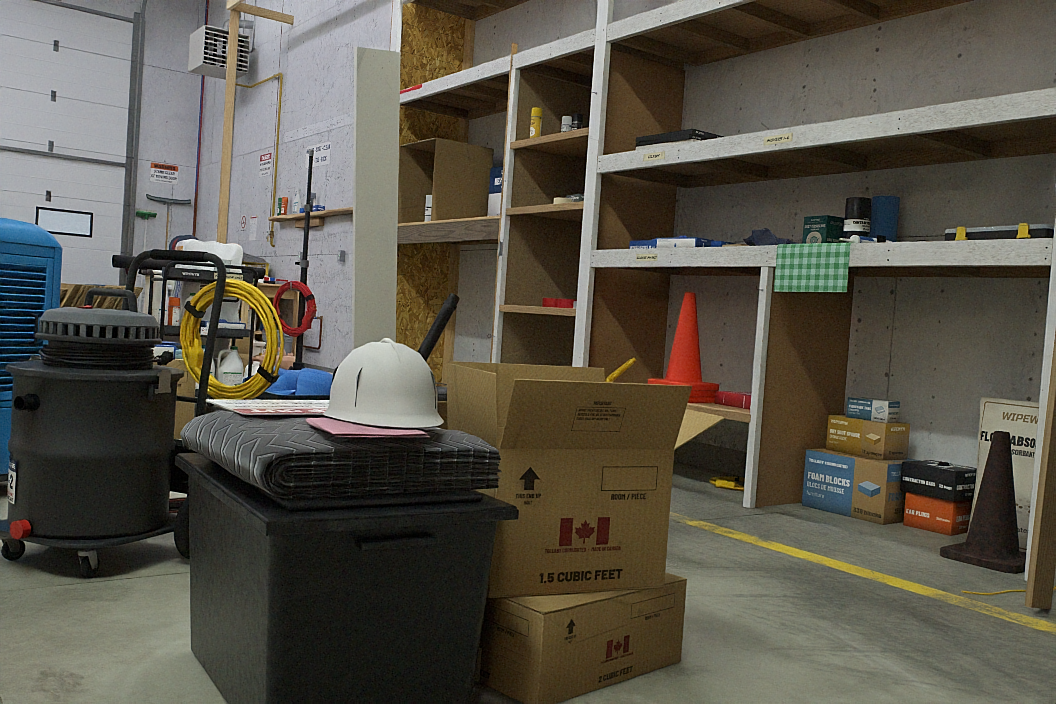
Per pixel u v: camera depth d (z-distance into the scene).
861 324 4.375
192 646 1.968
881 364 4.284
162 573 2.519
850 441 4.110
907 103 4.230
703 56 5.195
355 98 3.468
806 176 4.644
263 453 1.547
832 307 4.289
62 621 2.108
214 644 1.809
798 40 4.698
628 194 5.165
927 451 4.090
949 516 3.741
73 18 11.647
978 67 3.970
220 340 6.137
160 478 2.570
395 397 1.713
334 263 9.060
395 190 3.635
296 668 1.523
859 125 3.662
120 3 12.002
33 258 3.307
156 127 12.355
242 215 11.180
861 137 3.653
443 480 1.711
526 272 5.723
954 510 3.741
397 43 6.797
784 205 4.760
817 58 4.632
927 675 2.144
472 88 6.283
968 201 3.983
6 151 11.317
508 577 1.873
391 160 3.600
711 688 1.977
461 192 6.540
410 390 1.727
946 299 4.046
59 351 2.459
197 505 1.913
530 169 5.690
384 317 3.705
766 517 3.855
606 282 5.113
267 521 1.456
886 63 4.323
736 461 4.950
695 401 4.438
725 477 4.707
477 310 7.006
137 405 2.472
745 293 4.941
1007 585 3.013
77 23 11.677
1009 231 3.319
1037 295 3.740
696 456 5.180
